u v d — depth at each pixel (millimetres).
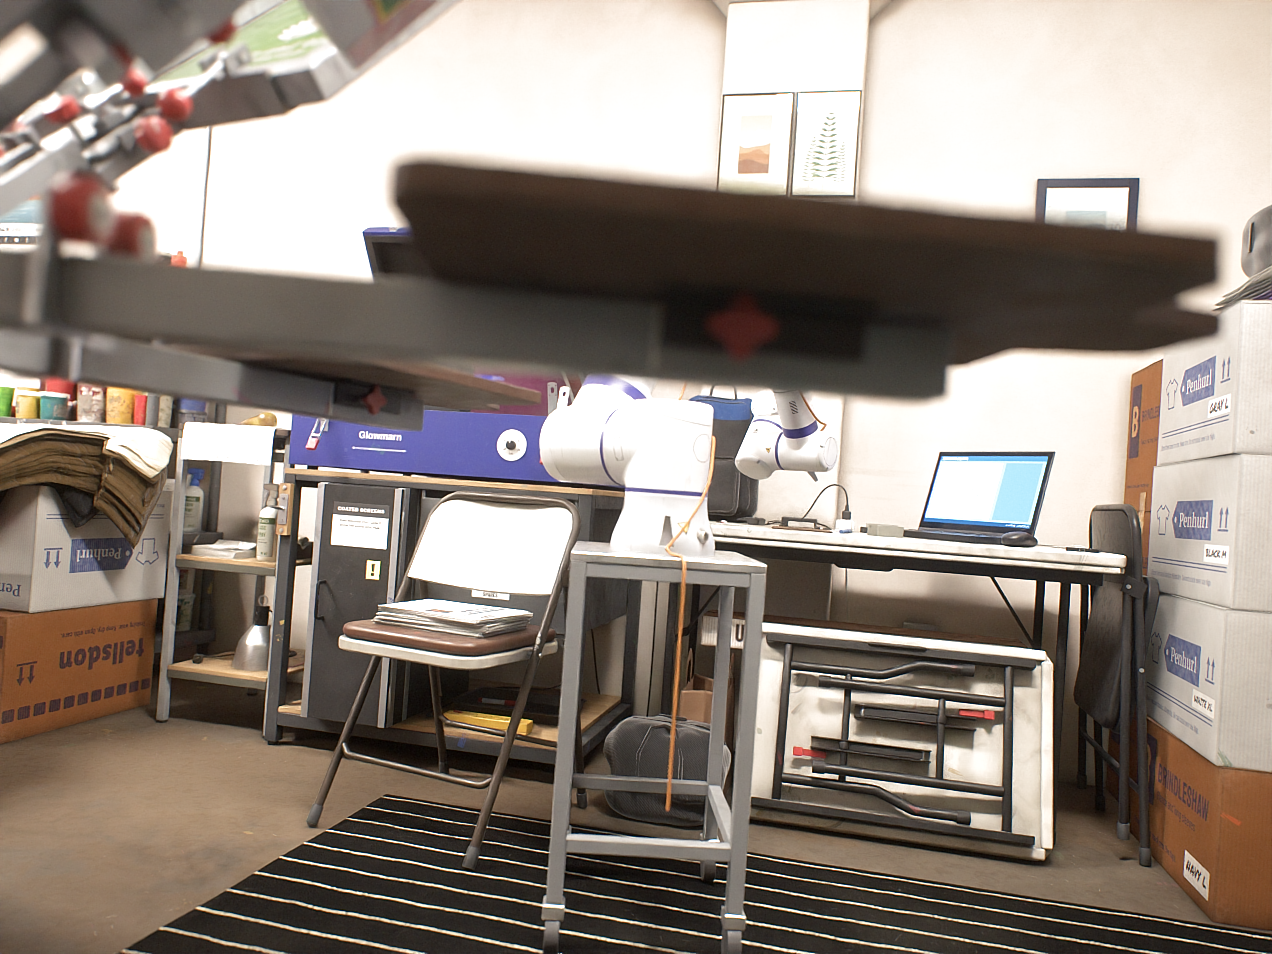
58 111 960
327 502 2615
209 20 676
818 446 2249
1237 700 1937
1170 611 2299
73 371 951
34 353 939
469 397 1456
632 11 3346
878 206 462
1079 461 2954
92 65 616
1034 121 3019
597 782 1939
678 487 1712
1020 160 3025
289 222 3642
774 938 1711
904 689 2321
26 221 3933
